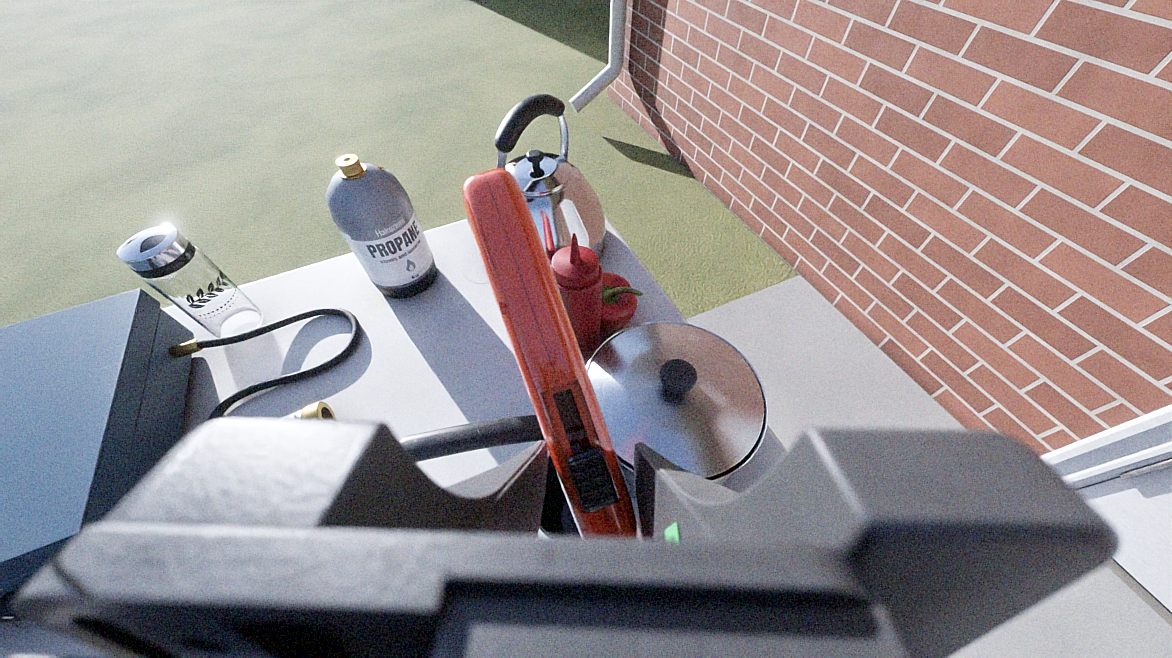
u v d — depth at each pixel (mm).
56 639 387
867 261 1297
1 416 414
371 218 503
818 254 1459
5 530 350
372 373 545
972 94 925
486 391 523
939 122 999
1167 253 752
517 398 515
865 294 1344
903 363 1305
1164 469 852
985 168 949
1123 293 819
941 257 1099
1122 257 803
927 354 1224
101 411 413
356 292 631
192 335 574
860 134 1181
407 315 601
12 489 370
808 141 1341
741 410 384
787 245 1577
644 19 1895
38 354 459
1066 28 769
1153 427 832
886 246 1225
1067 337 920
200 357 571
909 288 1205
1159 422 821
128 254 456
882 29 1041
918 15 965
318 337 583
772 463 456
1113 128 759
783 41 1300
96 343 465
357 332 574
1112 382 878
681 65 1773
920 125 1038
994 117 904
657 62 1916
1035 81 829
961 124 962
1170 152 711
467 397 519
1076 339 907
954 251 1066
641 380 401
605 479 124
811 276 1522
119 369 443
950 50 933
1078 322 894
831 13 1140
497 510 80
